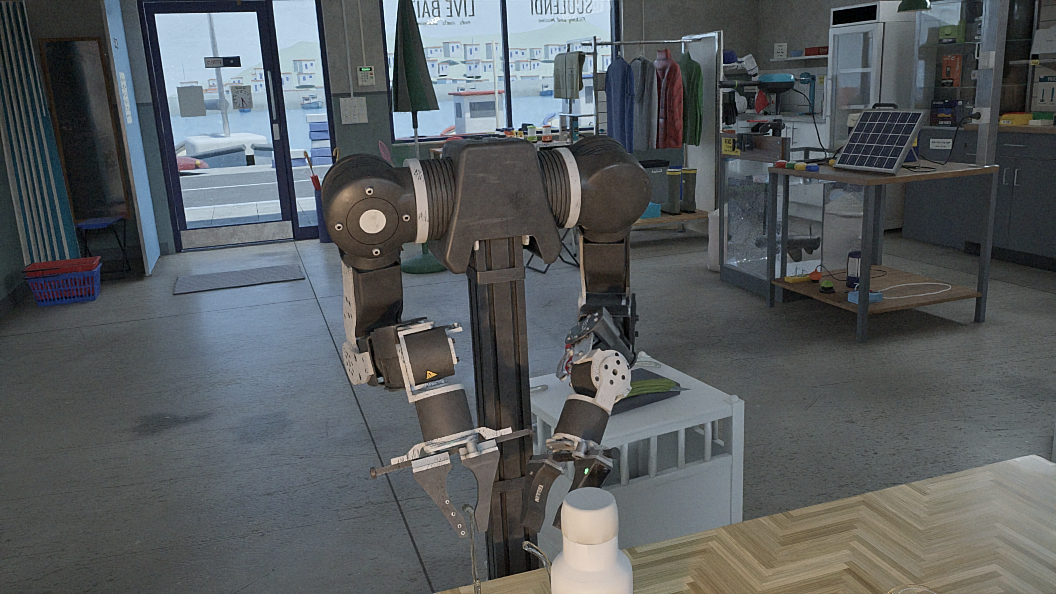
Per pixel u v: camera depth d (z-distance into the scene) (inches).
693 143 257.01
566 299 201.75
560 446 38.17
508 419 42.49
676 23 329.93
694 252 248.35
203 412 140.25
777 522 43.03
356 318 41.15
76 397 150.53
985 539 40.57
